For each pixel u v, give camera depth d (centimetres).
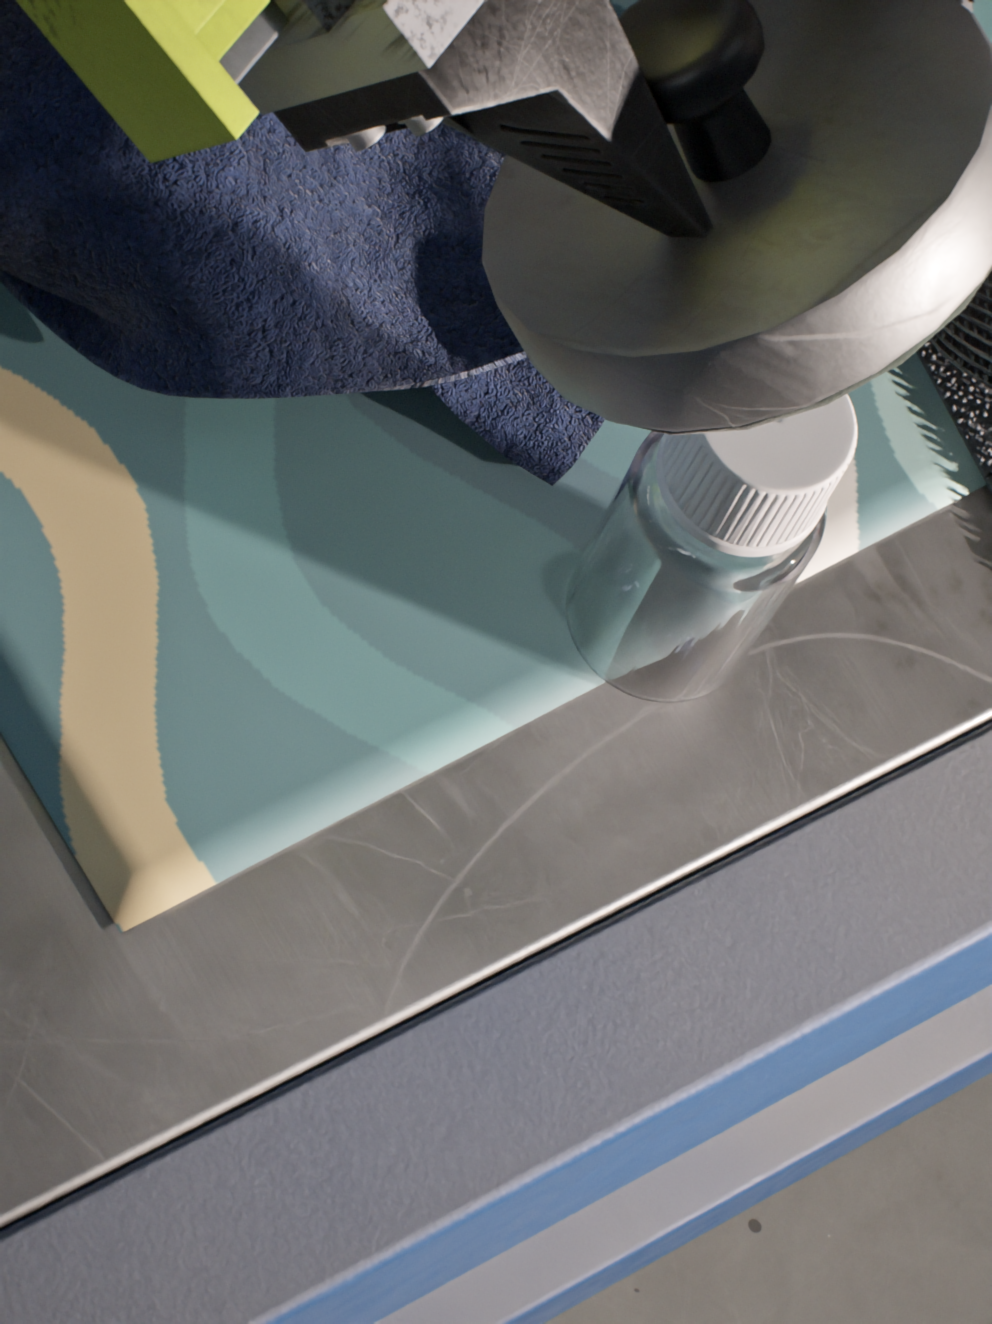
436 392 73.3
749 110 55.8
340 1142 67.9
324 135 52.5
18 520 71.4
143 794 69.7
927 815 73.3
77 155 70.3
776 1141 117.1
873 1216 171.3
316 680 71.4
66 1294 65.7
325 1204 67.4
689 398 54.8
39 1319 65.4
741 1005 70.8
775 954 71.4
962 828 73.4
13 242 71.1
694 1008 70.5
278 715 71.0
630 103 53.5
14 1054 67.2
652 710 72.8
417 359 72.3
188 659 71.0
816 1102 118.0
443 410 74.5
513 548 73.5
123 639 70.9
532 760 71.8
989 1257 171.7
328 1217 67.3
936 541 75.8
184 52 48.4
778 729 73.3
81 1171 66.6
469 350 72.5
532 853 71.0
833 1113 117.9
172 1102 67.5
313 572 72.4
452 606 72.7
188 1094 67.6
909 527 75.8
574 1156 68.9
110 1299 65.8
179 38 48.3
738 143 55.8
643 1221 115.1
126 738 70.1
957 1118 174.2
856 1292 169.6
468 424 73.7
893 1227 171.3
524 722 72.0
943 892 72.7
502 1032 69.5
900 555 75.5
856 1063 118.8
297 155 71.5
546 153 54.3
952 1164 173.2
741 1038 70.5
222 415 73.3
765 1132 117.2
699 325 54.2
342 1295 67.8
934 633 74.9
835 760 73.3
